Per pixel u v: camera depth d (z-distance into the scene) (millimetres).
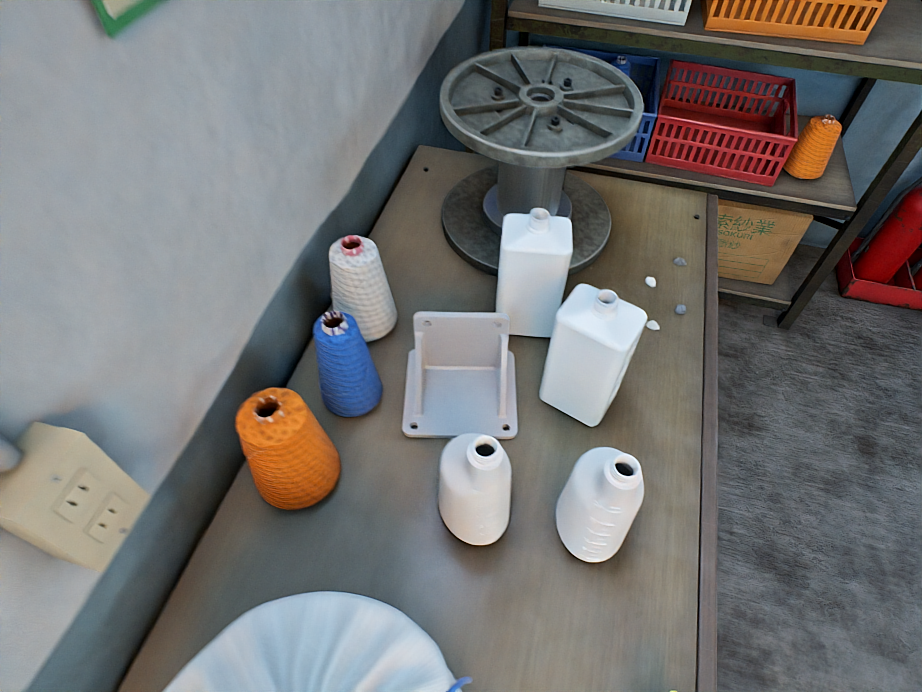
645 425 788
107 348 492
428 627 632
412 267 970
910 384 1796
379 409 800
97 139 437
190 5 499
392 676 465
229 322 665
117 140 455
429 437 772
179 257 557
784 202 1583
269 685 431
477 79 901
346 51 804
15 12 358
